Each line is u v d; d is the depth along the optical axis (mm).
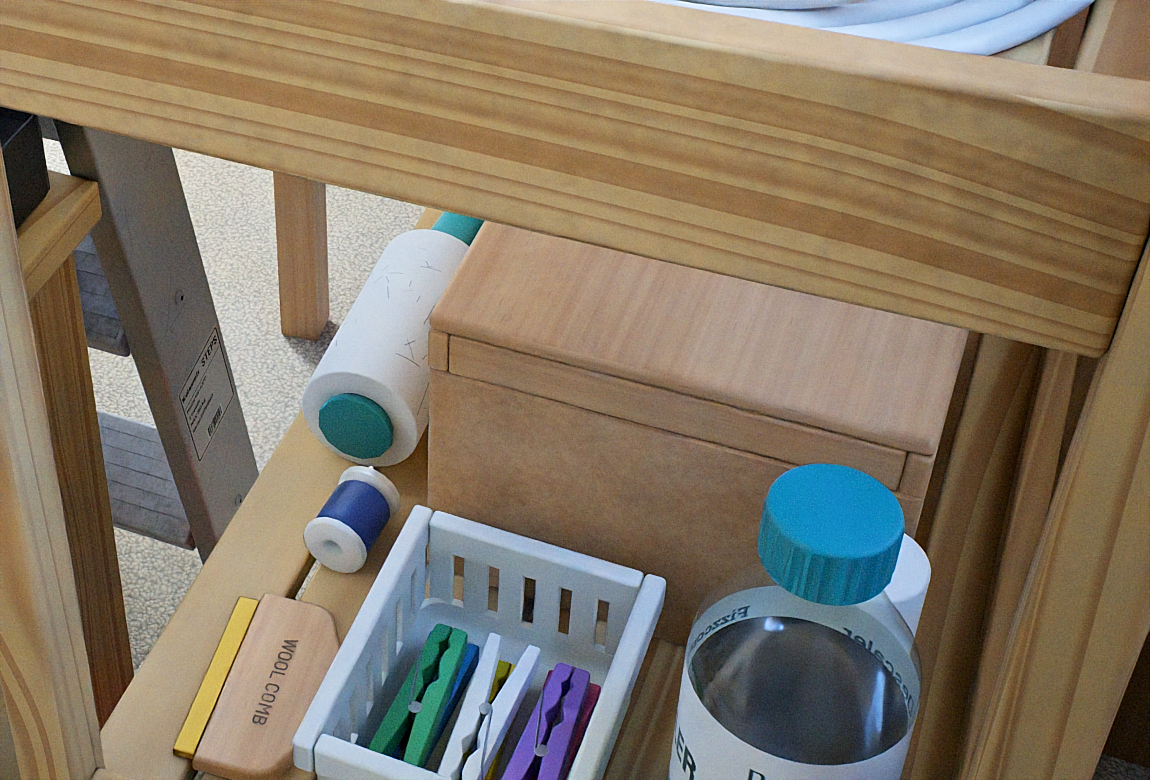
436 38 369
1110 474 363
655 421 628
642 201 373
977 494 746
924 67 334
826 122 345
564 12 355
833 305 636
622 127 364
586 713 655
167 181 898
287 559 733
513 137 376
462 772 628
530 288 650
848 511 483
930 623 698
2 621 567
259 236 1609
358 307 779
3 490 524
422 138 386
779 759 506
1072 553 379
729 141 356
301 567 731
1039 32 390
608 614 660
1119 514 368
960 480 752
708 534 651
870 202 352
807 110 345
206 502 1056
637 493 653
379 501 725
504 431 661
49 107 427
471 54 368
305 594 719
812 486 490
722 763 522
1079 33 899
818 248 363
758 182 359
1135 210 332
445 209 396
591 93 362
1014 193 339
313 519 718
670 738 663
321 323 1497
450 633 675
